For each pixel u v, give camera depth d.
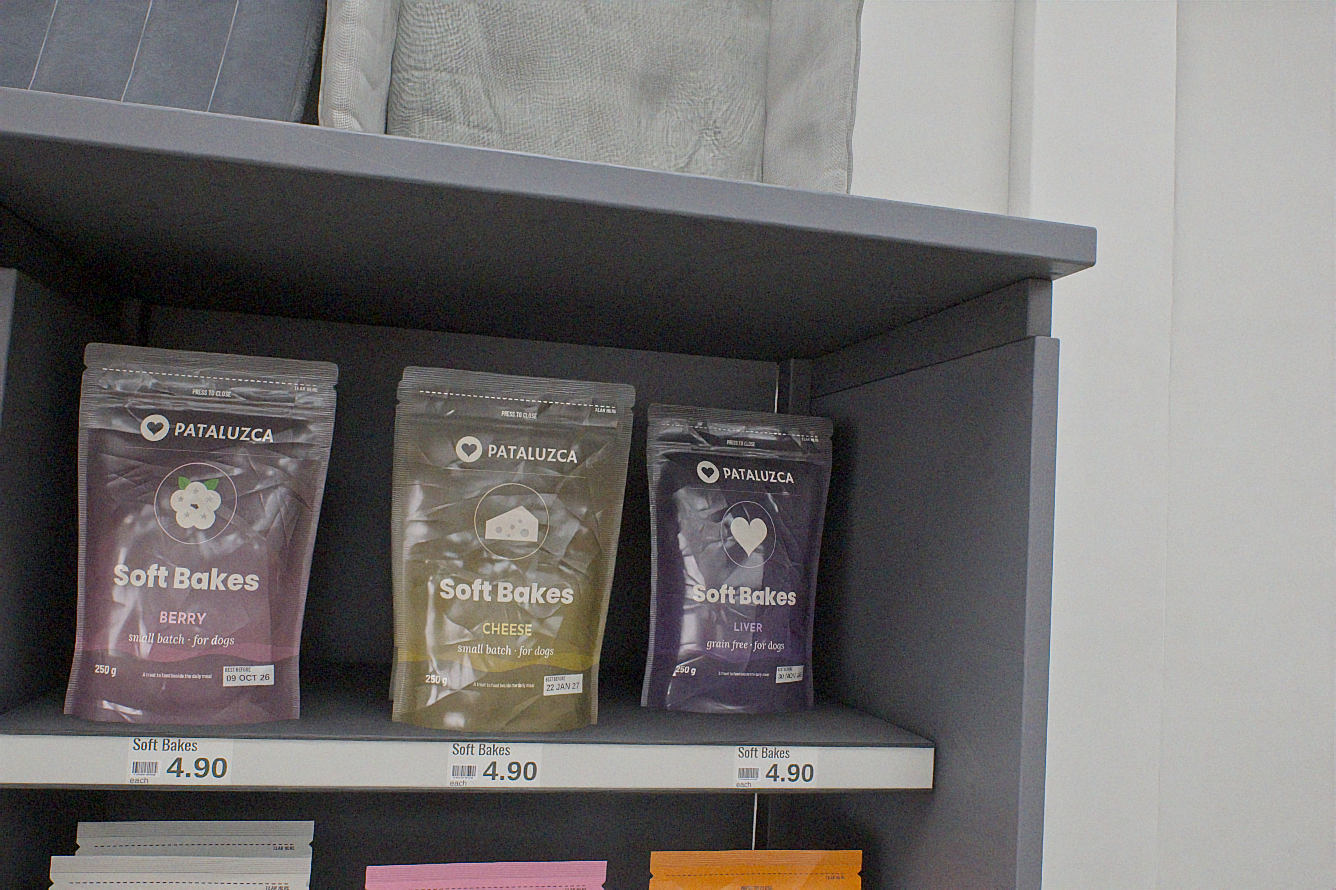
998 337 0.737
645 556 1.084
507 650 0.729
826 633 1.000
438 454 0.752
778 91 1.088
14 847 0.730
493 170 0.590
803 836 1.019
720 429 0.898
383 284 0.848
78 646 0.703
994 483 0.728
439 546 0.746
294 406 0.741
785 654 0.863
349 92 0.866
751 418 0.907
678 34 1.081
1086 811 1.154
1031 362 0.694
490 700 0.723
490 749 0.707
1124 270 1.203
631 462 1.087
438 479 0.751
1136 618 1.181
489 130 1.029
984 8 1.240
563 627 0.748
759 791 0.743
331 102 0.869
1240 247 1.298
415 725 0.730
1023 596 0.683
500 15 1.042
